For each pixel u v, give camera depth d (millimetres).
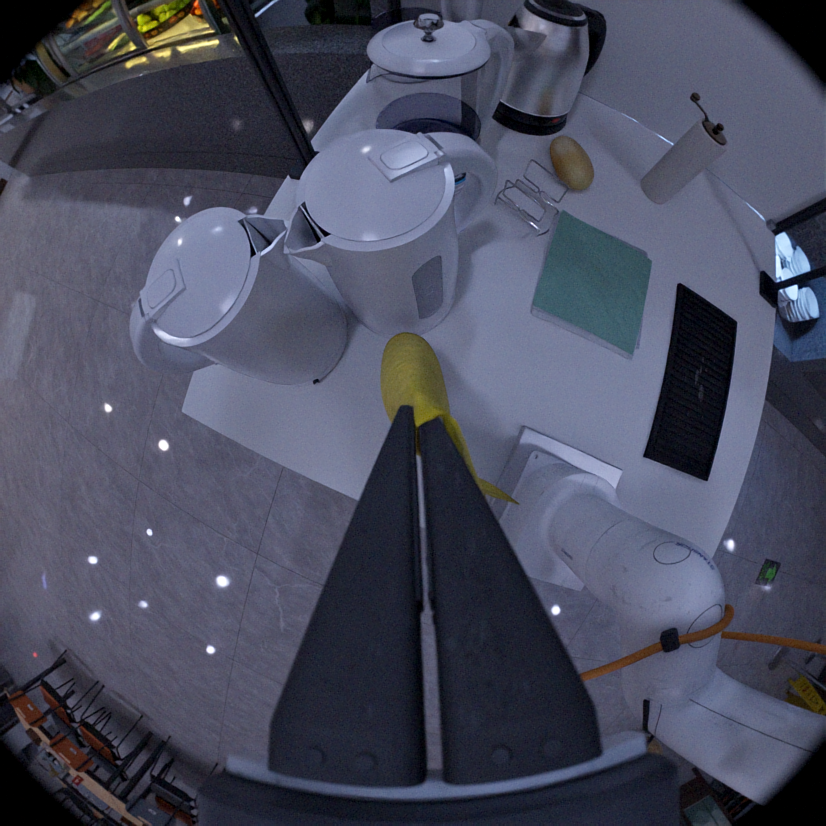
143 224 1307
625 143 404
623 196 408
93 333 1329
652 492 416
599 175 408
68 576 1381
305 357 332
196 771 1399
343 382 428
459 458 104
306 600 1308
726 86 210
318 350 347
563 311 412
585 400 418
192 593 1332
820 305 653
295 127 319
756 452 1217
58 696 1034
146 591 1346
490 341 421
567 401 419
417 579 75
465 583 72
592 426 418
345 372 428
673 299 409
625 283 408
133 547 1342
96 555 1359
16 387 1374
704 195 399
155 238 1305
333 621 67
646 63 267
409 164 184
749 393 405
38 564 1400
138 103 699
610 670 139
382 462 105
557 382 419
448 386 424
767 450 1213
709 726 100
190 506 1320
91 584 1369
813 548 1195
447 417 121
